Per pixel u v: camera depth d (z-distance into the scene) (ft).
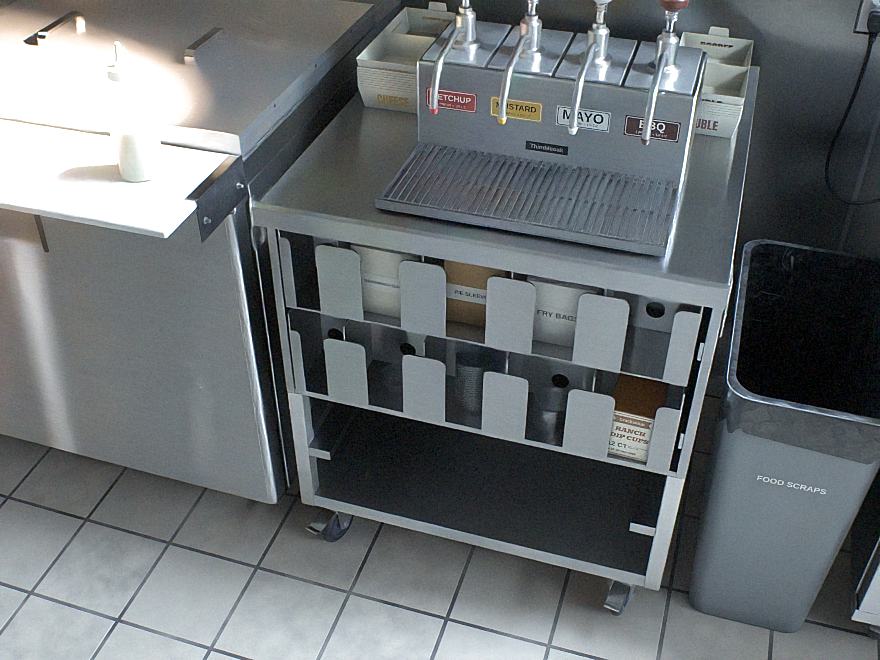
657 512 5.772
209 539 6.882
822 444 5.135
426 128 5.378
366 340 5.871
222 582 6.593
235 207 5.120
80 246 5.622
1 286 6.056
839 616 6.368
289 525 6.986
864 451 5.074
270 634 6.275
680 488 5.429
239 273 5.384
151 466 6.701
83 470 7.395
